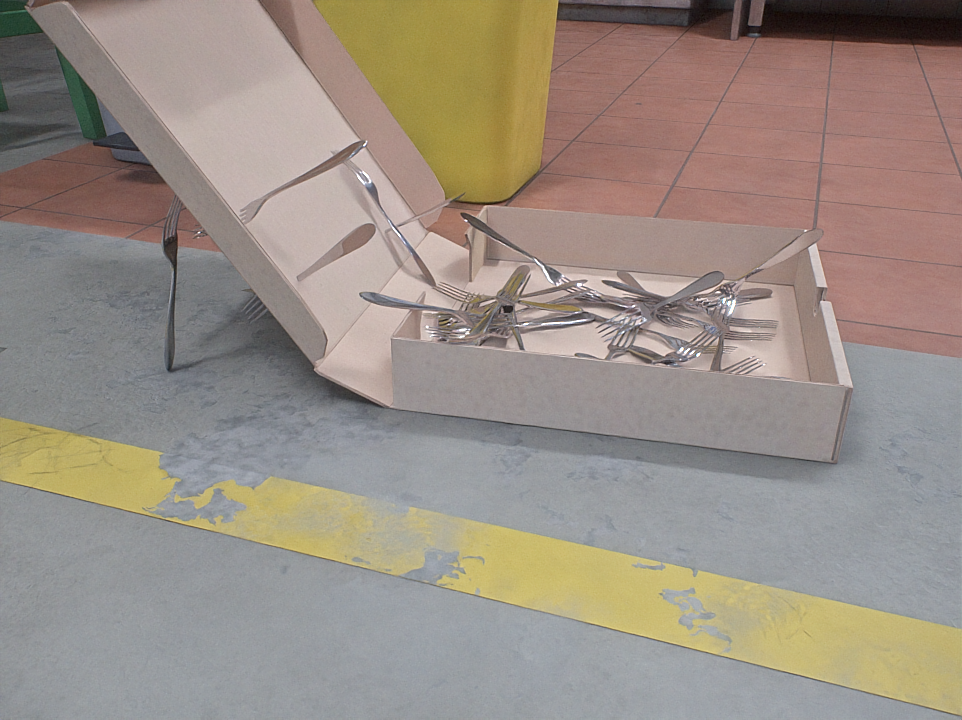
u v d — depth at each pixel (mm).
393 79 1213
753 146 1543
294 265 823
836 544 626
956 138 1593
